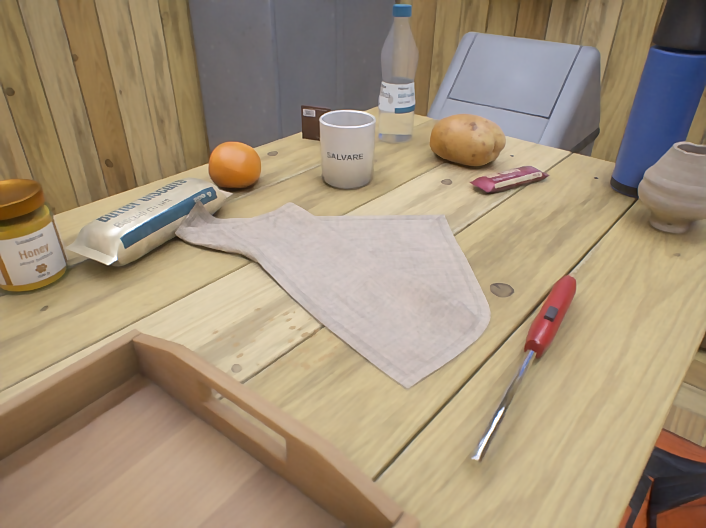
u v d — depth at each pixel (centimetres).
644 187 65.6
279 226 65.9
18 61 165.1
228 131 216.7
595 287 56.0
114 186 204.3
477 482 36.0
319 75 202.6
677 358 46.8
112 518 32.6
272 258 58.9
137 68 194.6
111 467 35.6
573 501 34.9
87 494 33.9
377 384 43.7
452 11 208.6
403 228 65.9
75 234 64.2
